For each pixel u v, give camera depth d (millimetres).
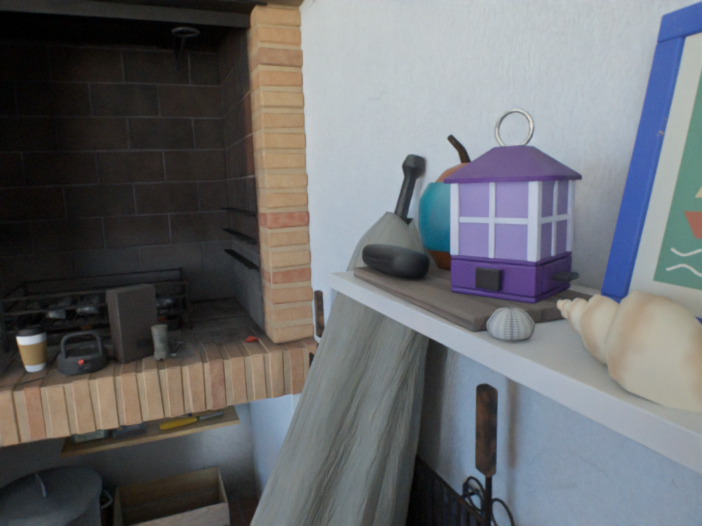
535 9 529
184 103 1795
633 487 467
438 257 551
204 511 1793
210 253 1903
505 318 333
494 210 401
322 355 765
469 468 728
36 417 1109
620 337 250
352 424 711
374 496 694
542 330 359
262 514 772
